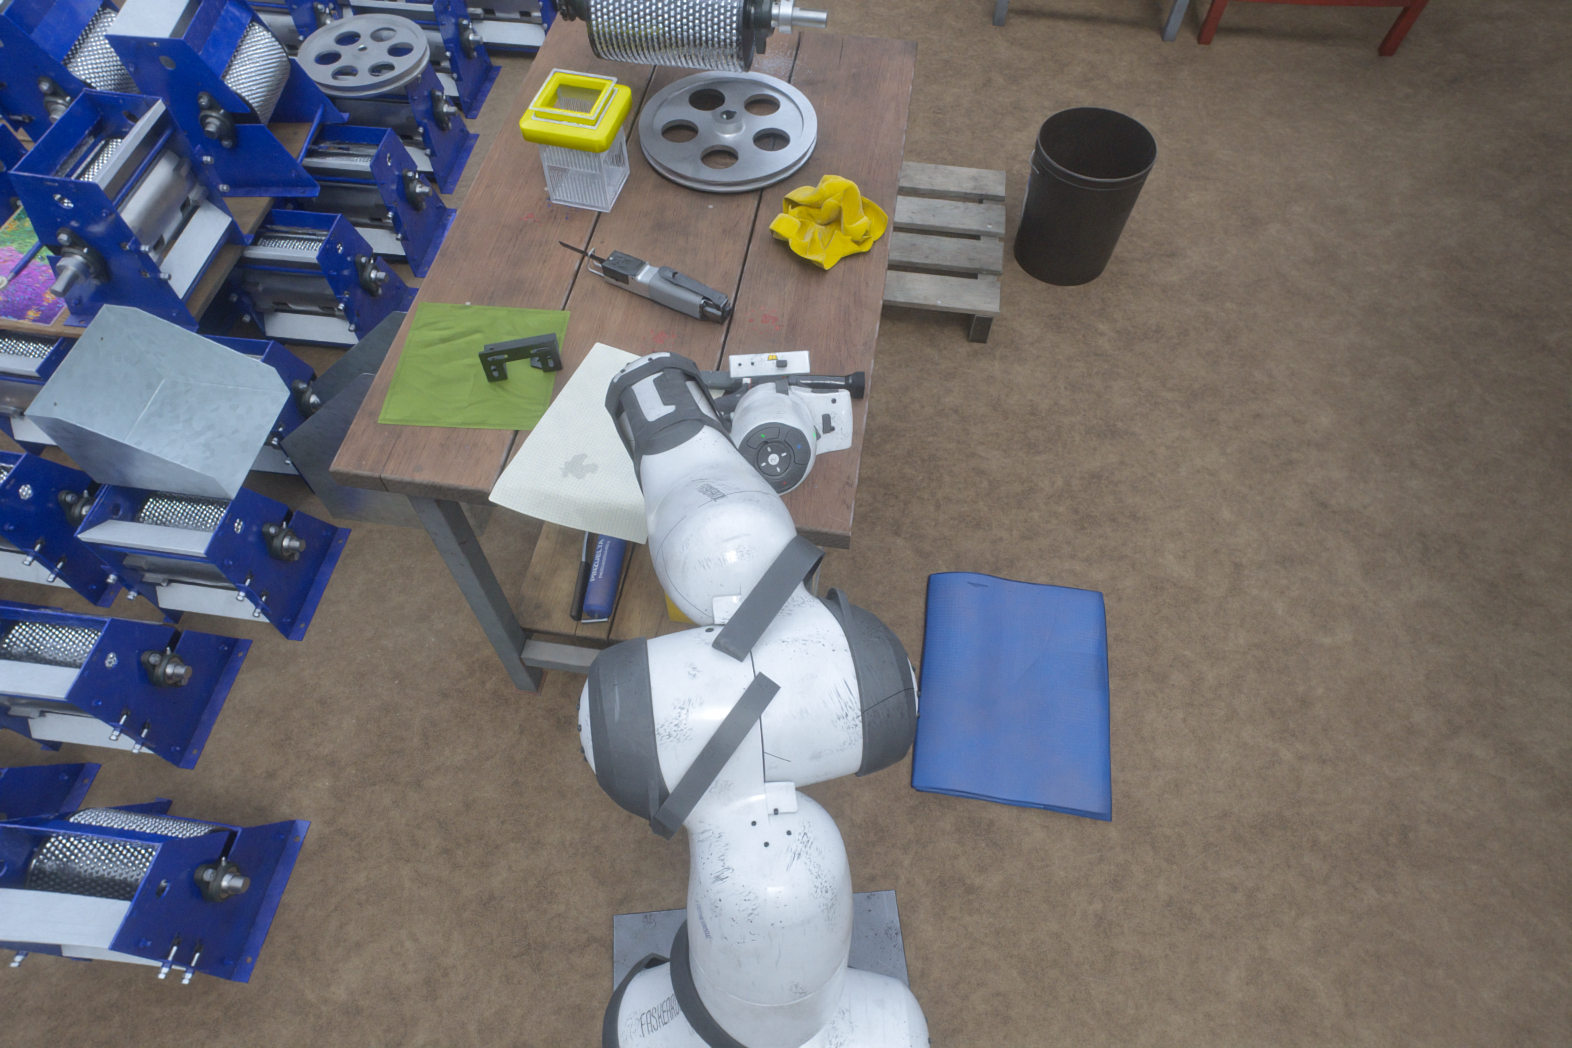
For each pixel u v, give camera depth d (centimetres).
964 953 172.2
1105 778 185.1
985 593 206.8
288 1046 164.7
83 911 145.3
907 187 268.1
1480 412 238.6
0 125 242.3
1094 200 237.3
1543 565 214.9
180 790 188.7
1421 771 189.7
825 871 55.9
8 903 146.4
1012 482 227.8
